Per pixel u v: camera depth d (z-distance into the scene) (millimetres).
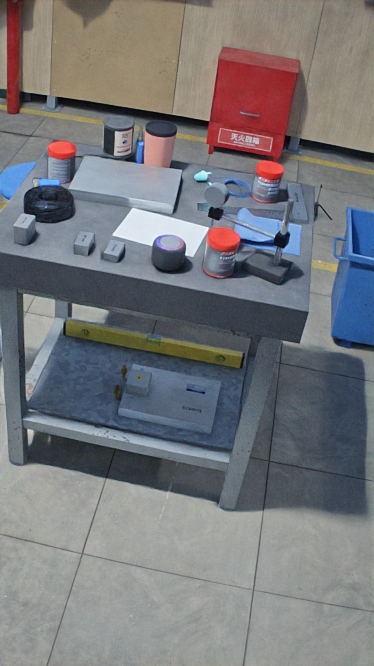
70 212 1877
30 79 4247
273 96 3816
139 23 3925
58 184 1955
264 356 1839
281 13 3750
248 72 3759
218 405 2277
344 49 3806
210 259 1719
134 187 1974
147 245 1818
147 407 2193
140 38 3979
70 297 1783
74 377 2305
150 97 4192
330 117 4065
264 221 1958
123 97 4221
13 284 1791
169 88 4137
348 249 2627
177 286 1705
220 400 2294
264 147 4014
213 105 3911
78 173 2004
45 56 4140
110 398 2252
